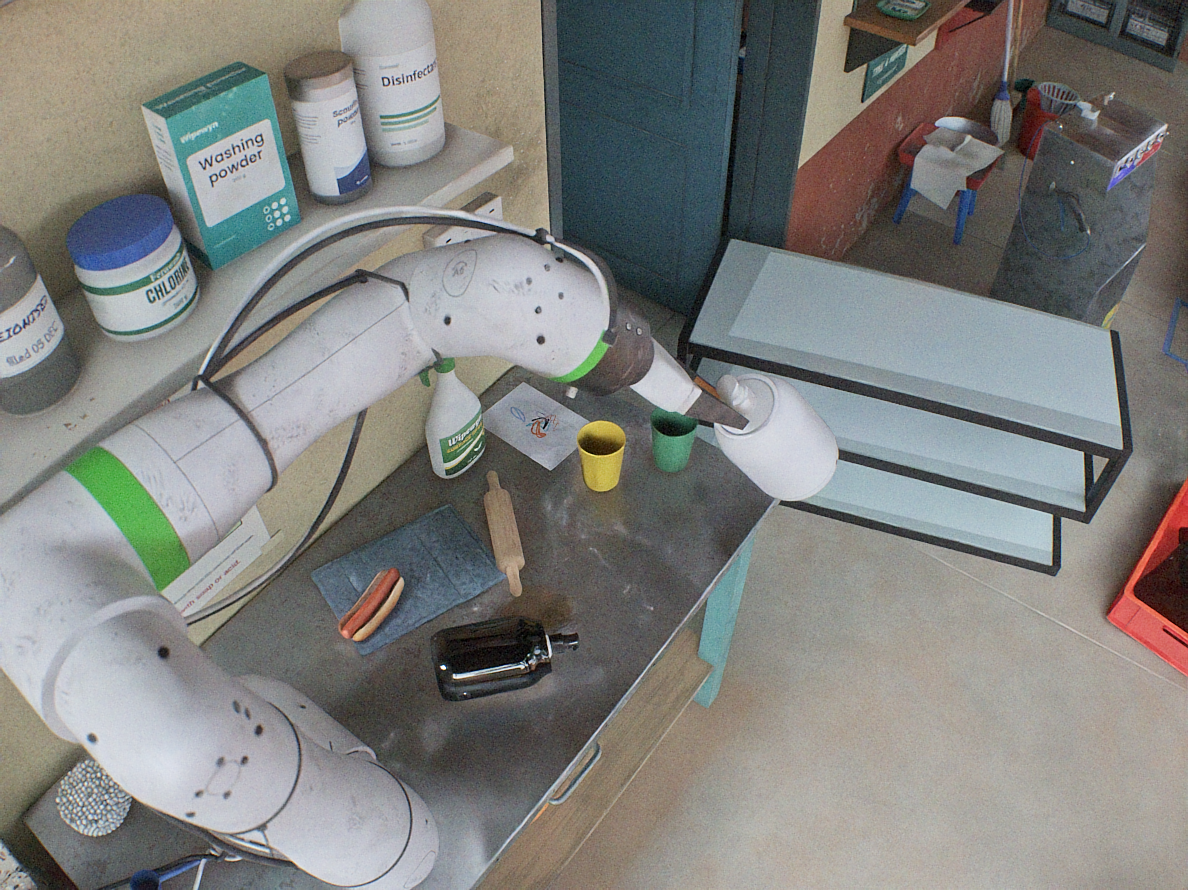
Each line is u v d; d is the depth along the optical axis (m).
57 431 0.702
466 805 1.093
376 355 0.774
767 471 1.061
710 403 0.927
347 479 1.384
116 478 0.618
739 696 2.034
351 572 1.330
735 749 1.945
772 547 2.320
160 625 0.562
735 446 1.043
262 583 0.761
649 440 1.515
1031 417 1.933
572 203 2.965
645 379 0.879
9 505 0.654
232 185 0.813
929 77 3.179
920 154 3.093
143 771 0.486
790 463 1.054
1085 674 2.036
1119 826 1.765
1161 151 3.897
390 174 0.962
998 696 2.010
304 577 1.329
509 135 1.330
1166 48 4.546
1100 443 1.884
